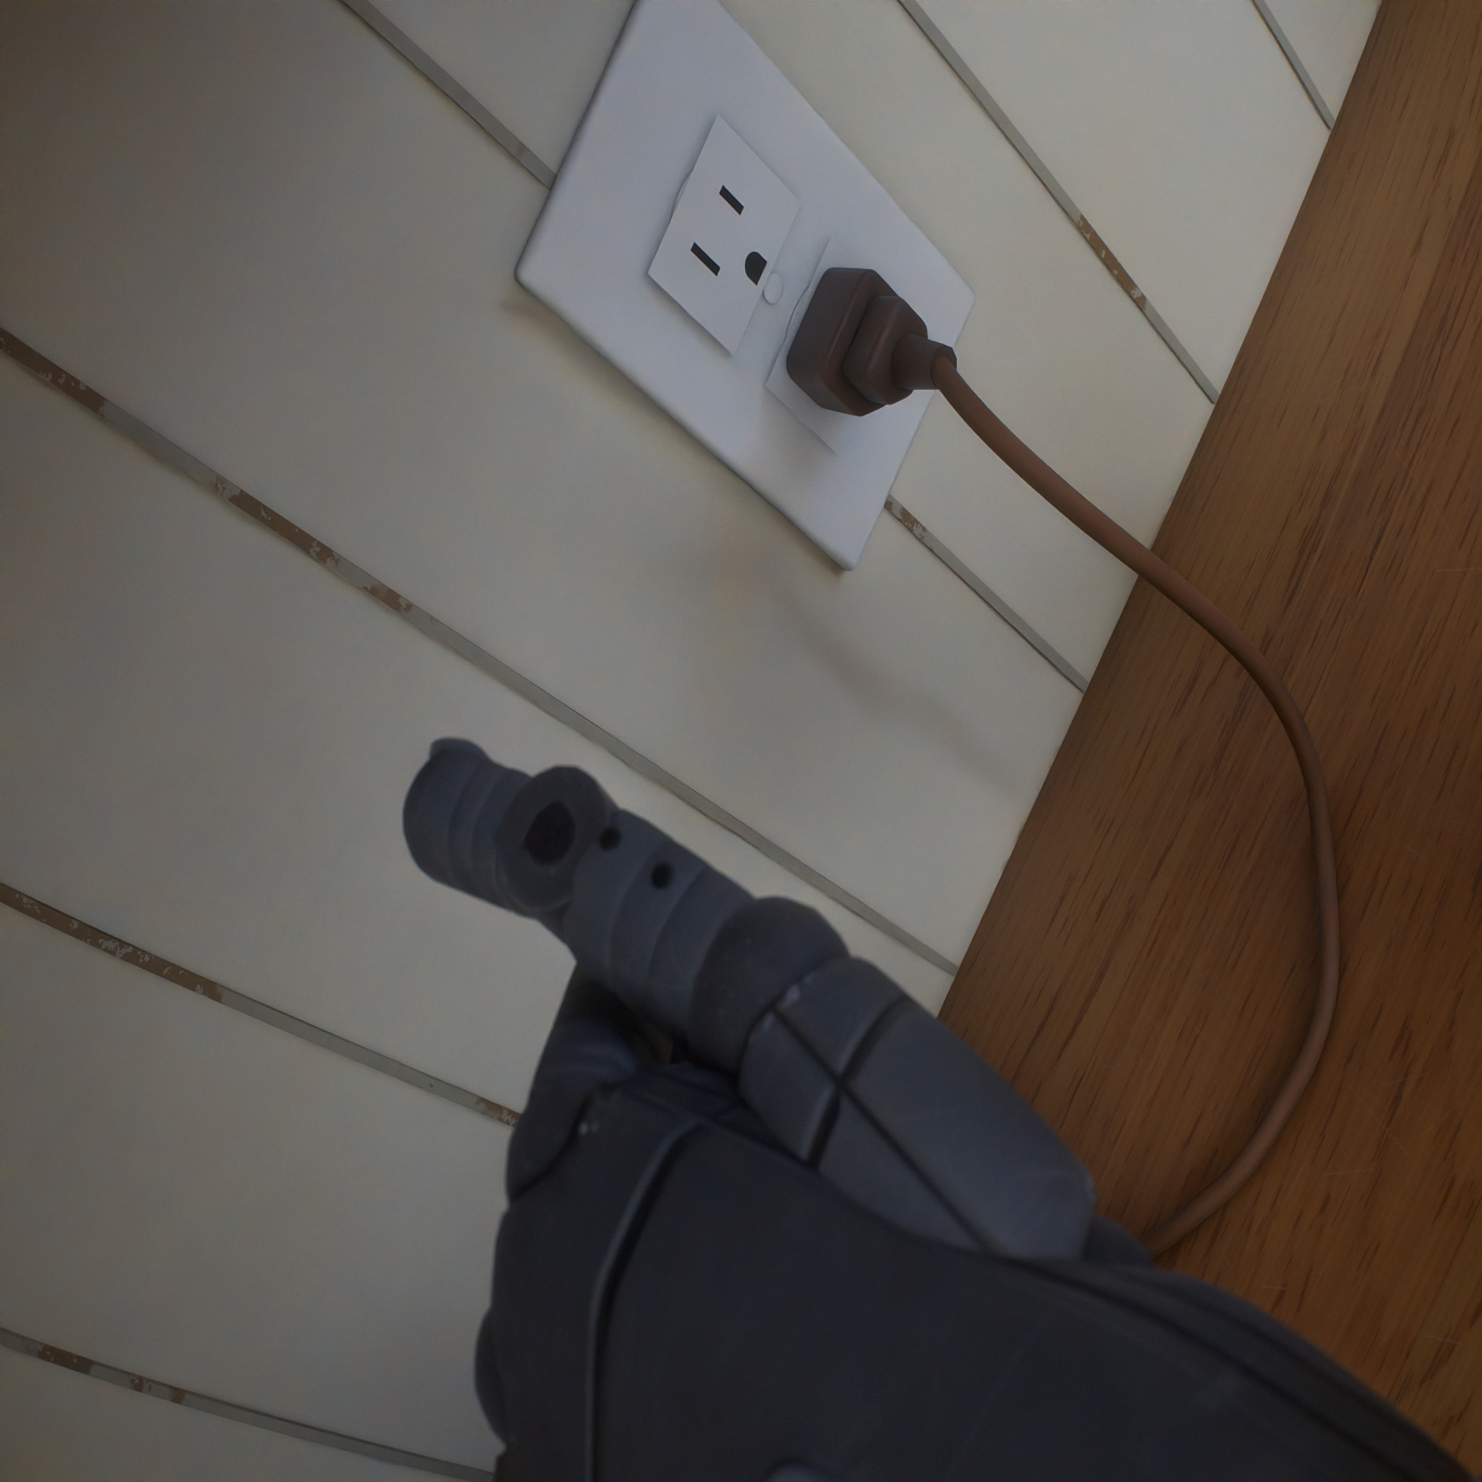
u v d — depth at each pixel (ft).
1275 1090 1.009
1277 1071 1.013
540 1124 0.388
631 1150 0.365
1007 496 1.200
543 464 0.975
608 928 0.430
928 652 1.199
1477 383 1.065
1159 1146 1.074
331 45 0.836
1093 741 1.281
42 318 0.792
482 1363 0.402
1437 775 0.987
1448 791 0.975
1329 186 1.274
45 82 0.758
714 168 0.954
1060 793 1.292
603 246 0.935
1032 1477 0.287
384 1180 1.057
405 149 0.874
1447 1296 0.849
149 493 0.849
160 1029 0.938
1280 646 1.145
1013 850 1.316
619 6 0.920
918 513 1.155
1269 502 1.208
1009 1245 0.329
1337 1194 0.941
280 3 0.814
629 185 0.934
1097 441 1.237
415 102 0.870
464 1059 1.065
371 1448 1.108
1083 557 1.264
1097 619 1.293
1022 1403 0.295
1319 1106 0.976
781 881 1.181
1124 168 1.174
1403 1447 0.285
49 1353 0.947
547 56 0.905
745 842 1.150
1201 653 1.213
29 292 0.784
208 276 0.834
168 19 0.784
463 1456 1.163
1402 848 0.991
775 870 1.174
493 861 0.463
